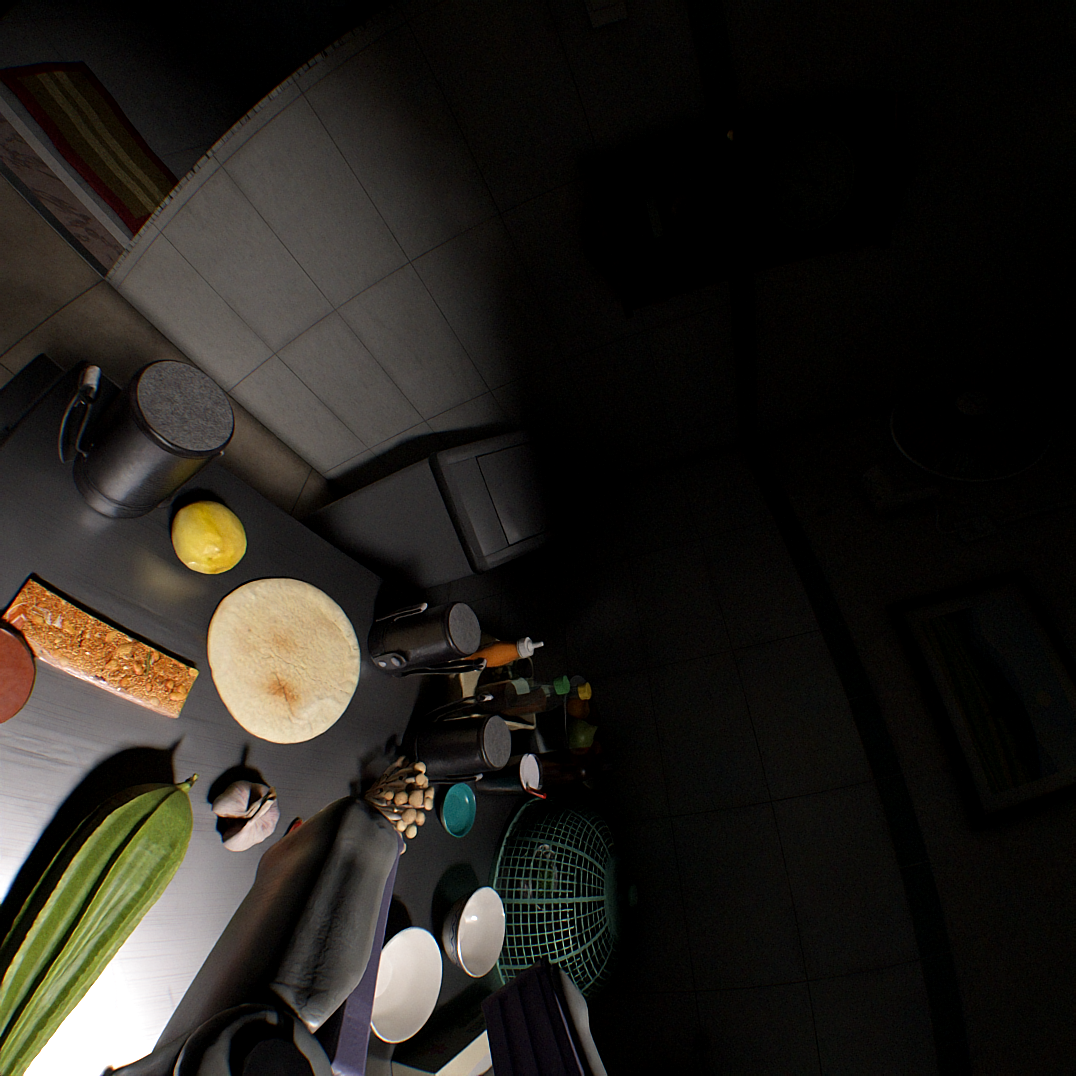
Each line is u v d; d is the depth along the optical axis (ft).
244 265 2.242
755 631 3.412
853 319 3.179
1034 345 3.217
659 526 4.322
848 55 1.448
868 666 2.948
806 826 2.575
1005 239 2.333
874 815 2.444
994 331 3.145
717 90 1.731
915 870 2.174
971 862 2.056
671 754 3.160
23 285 1.307
